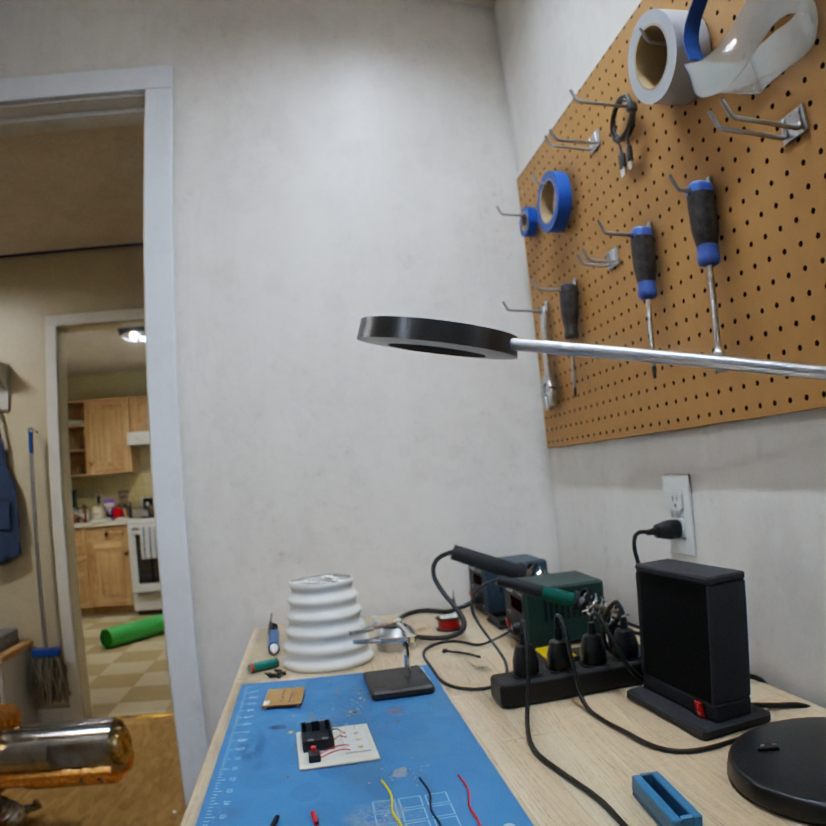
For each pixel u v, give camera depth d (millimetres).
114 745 1918
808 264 597
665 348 886
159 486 1291
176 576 1281
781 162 615
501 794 528
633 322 971
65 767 1890
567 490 1341
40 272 3233
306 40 1432
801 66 566
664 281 872
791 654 682
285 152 1401
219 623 1300
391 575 1356
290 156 1402
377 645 1054
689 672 634
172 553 1283
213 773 608
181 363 1333
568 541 1349
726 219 720
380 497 1367
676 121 793
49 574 3117
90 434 6325
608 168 996
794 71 576
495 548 1392
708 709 602
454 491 1390
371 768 604
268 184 1390
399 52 1461
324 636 957
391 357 1395
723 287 741
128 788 2334
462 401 1408
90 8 1367
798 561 670
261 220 1381
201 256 1357
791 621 683
